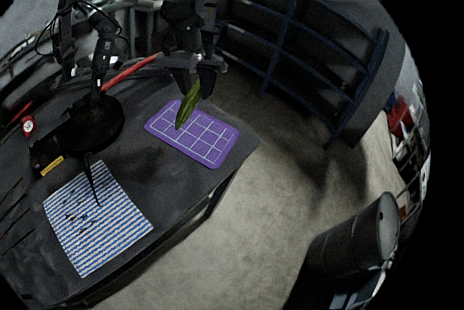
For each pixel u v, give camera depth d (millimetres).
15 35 943
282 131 1840
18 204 383
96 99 463
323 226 1265
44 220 388
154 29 2559
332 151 1782
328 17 1246
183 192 514
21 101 1463
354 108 1282
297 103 2179
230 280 1013
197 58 397
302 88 1867
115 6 1450
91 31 1907
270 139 1754
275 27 1830
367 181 1589
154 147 587
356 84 1442
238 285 991
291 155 1673
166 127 633
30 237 338
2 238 274
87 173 483
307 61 1548
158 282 963
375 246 480
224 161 586
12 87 1366
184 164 565
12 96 1435
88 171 487
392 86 1000
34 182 446
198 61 403
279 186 1469
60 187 461
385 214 573
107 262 370
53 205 420
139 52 2474
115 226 429
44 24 1249
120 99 697
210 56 817
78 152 516
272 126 1861
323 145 1814
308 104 1686
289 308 842
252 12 1898
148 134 613
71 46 599
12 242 292
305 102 1702
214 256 1112
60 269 317
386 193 649
